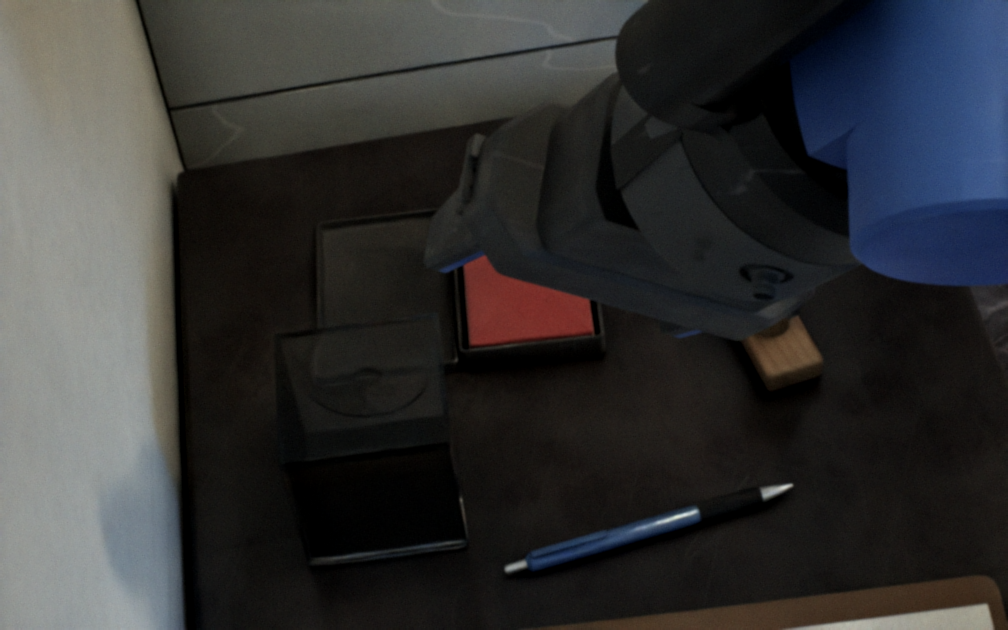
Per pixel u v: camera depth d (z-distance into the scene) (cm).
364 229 103.0
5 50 68.9
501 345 95.5
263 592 88.1
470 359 95.3
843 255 52.3
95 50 89.2
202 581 88.8
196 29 107.3
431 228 68.4
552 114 62.1
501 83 113.6
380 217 102.8
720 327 64.3
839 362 94.5
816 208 50.2
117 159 90.8
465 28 110.1
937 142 43.2
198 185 106.9
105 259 83.2
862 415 92.1
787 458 90.8
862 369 94.1
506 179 60.9
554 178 60.3
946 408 92.0
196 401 96.3
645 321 97.4
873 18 45.3
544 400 94.5
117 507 76.5
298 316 99.6
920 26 44.2
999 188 42.5
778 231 51.5
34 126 72.2
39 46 75.5
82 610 66.6
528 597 86.8
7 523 58.1
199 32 107.5
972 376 93.2
